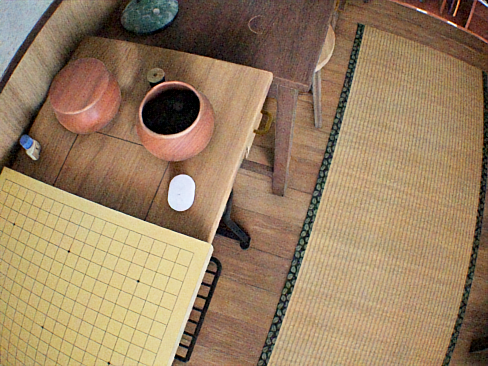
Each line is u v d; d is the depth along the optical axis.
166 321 0.594
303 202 1.483
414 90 1.630
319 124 1.561
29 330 0.589
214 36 0.893
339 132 1.571
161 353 0.576
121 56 0.813
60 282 0.620
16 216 0.664
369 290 1.353
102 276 0.622
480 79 1.649
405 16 1.794
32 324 0.593
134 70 0.797
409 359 1.252
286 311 1.345
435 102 1.606
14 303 0.606
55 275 0.624
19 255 0.638
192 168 0.714
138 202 0.696
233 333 1.330
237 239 1.411
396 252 1.395
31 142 0.697
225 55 0.871
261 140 1.577
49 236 0.649
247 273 1.402
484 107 1.592
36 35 0.699
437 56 1.696
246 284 1.389
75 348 0.580
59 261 0.633
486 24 1.649
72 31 0.819
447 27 1.772
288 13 0.910
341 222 1.445
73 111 0.664
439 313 1.302
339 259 1.398
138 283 0.616
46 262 0.632
